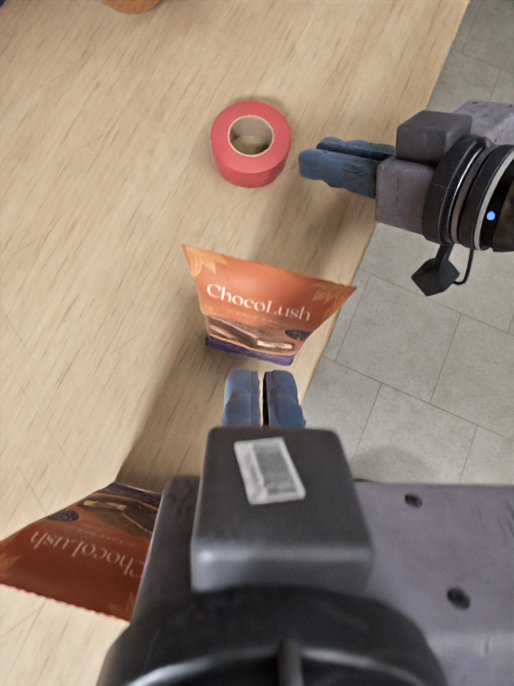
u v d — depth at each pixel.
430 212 0.268
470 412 1.259
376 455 1.223
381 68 0.438
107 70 0.423
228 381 0.187
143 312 0.376
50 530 0.187
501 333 1.312
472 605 0.084
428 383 1.271
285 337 0.244
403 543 0.097
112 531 0.205
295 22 0.444
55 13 0.434
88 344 0.369
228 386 0.183
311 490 0.082
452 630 0.080
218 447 0.093
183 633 0.069
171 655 0.066
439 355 1.290
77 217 0.391
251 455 0.090
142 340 0.372
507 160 0.243
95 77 0.421
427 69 0.440
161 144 0.410
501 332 1.312
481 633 0.080
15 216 0.389
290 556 0.070
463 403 1.264
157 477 0.350
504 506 0.109
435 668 0.074
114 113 0.414
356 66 0.437
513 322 1.320
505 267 1.356
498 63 1.509
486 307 1.326
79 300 0.376
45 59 0.423
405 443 1.233
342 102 0.428
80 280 0.380
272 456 0.090
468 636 0.079
